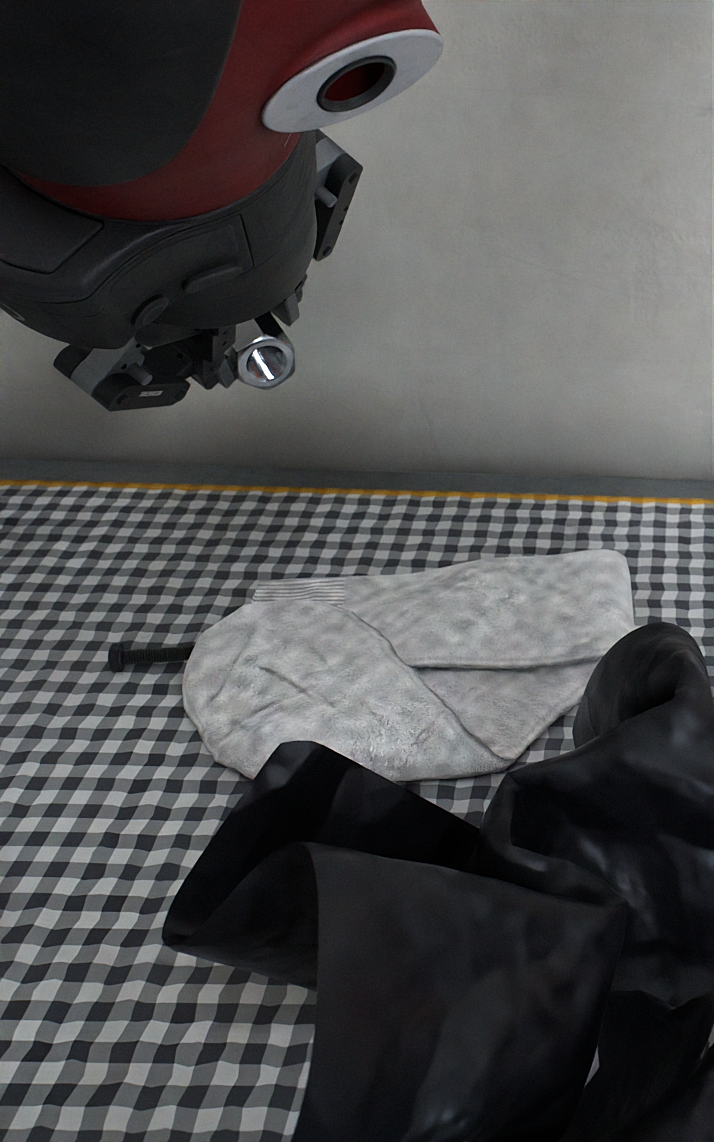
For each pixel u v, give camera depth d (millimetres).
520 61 482
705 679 333
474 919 254
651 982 322
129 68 208
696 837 318
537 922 264
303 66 245
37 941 336
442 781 395
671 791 312
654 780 311
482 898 258
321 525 522
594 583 469
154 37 204
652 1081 285
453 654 428
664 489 562
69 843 366
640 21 474
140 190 264
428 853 329
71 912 345
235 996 324
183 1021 317
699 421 578
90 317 294
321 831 294
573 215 519
